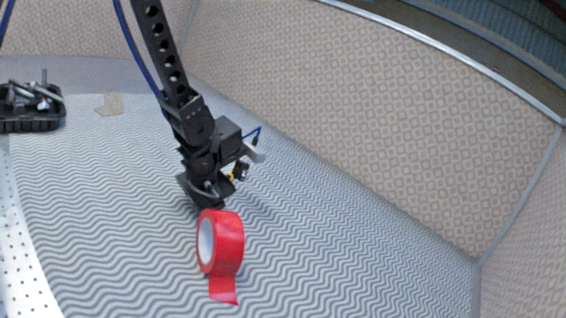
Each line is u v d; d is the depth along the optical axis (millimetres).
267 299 487
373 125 1110
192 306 411
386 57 1053
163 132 898
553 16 5209
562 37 5174
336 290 568
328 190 991
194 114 465
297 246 662
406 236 895
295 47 1269
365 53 1098
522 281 488
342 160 1195
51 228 395
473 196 908
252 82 1416
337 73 1173
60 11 1008
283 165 1032
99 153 654
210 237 528
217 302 439
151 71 1431
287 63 1299
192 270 481
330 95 1200
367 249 751
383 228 890
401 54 1019
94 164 608
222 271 456
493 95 840
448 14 3389
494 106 842
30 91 612
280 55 1315
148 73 441
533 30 5767
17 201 390
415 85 1003
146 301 380
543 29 5473
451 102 934
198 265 497
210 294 443
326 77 1202
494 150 854
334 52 1170
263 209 747
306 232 726
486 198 879
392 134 1071
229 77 1496
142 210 559
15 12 808
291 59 1285
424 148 1006
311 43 1224
